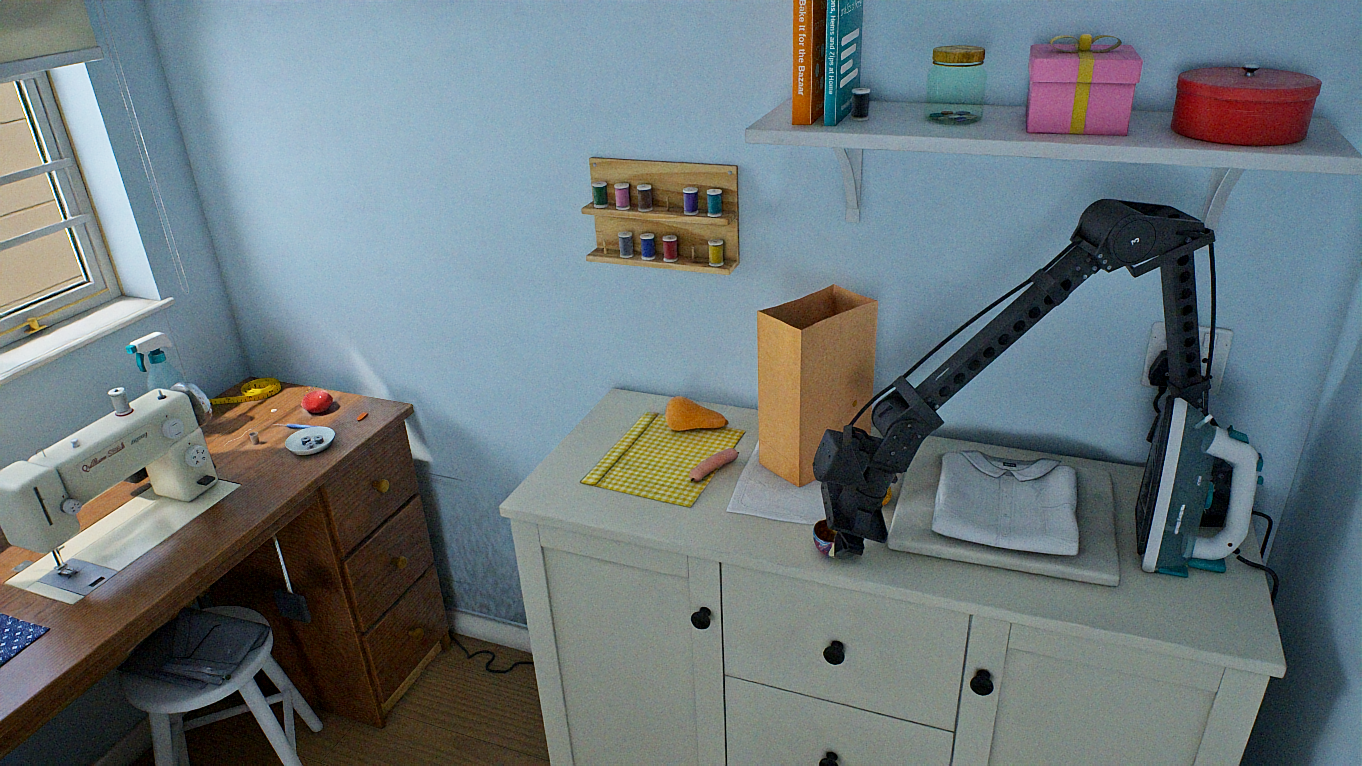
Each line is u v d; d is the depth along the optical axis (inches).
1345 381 54.14
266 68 77.17
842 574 55.62
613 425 72.60
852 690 59.90
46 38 70.76
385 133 75.76
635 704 68.92
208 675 71.95
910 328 66.79
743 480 64.83
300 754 87.62
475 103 71.43
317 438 79.42
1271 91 45.36
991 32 56.16
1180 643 49.33
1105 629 50.54
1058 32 54.84
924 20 57.23
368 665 86.56
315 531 79.37
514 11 66.83
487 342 81.88
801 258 67.42
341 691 89.48
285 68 76.46
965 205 61.43
